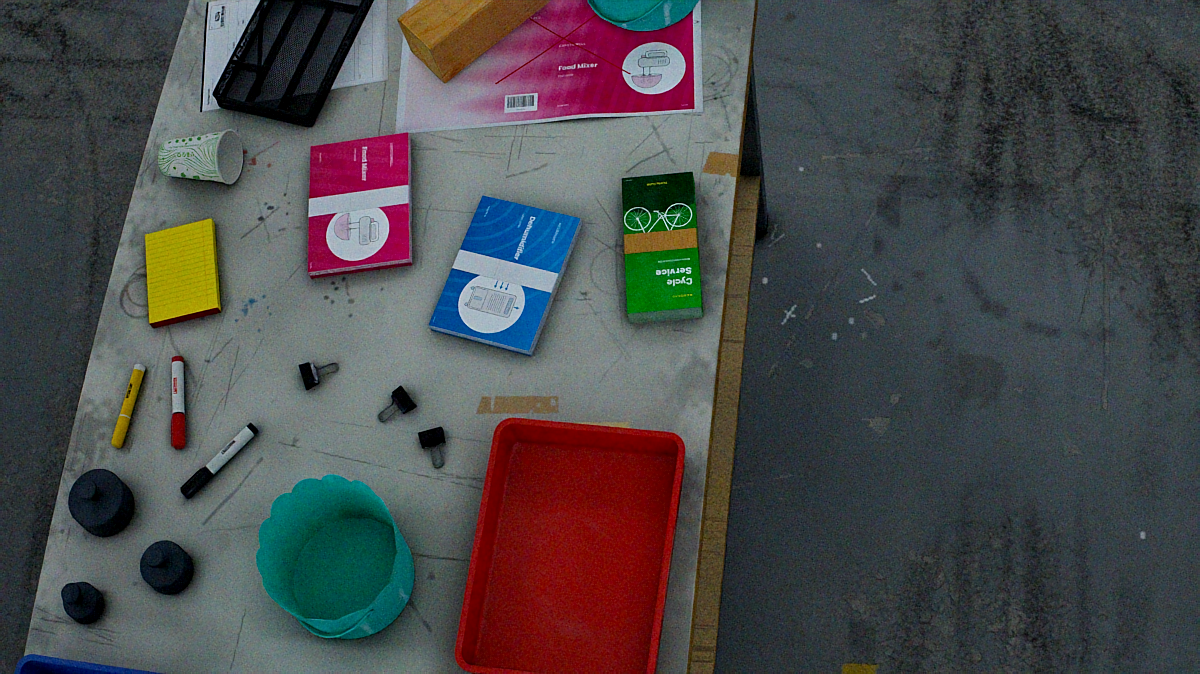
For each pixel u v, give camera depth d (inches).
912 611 118.70
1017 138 134.48
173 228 94.01
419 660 83.78
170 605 85.21
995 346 126.99
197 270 92.80
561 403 89.45
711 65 98.06
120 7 143.37
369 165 95.10
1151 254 129.86
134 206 95.46
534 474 87.65
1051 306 128.24
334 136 96.91
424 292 92.44
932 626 118.20
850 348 127.26
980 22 139.27
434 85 98.12
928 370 126.34
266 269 93.37
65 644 84.37
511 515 86.74
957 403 125.17
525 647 83.80
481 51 98.37
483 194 94.91
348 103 97.85
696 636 109.48
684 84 97.54
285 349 91.24
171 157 94.24
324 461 88.42
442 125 96.93
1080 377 125.75
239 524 87.03
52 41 142.19
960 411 124.90
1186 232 130.58
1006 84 136.64
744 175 123.68
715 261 92.69
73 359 128.79
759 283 129.73
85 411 90.02
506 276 91.88
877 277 129.66
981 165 133.53
